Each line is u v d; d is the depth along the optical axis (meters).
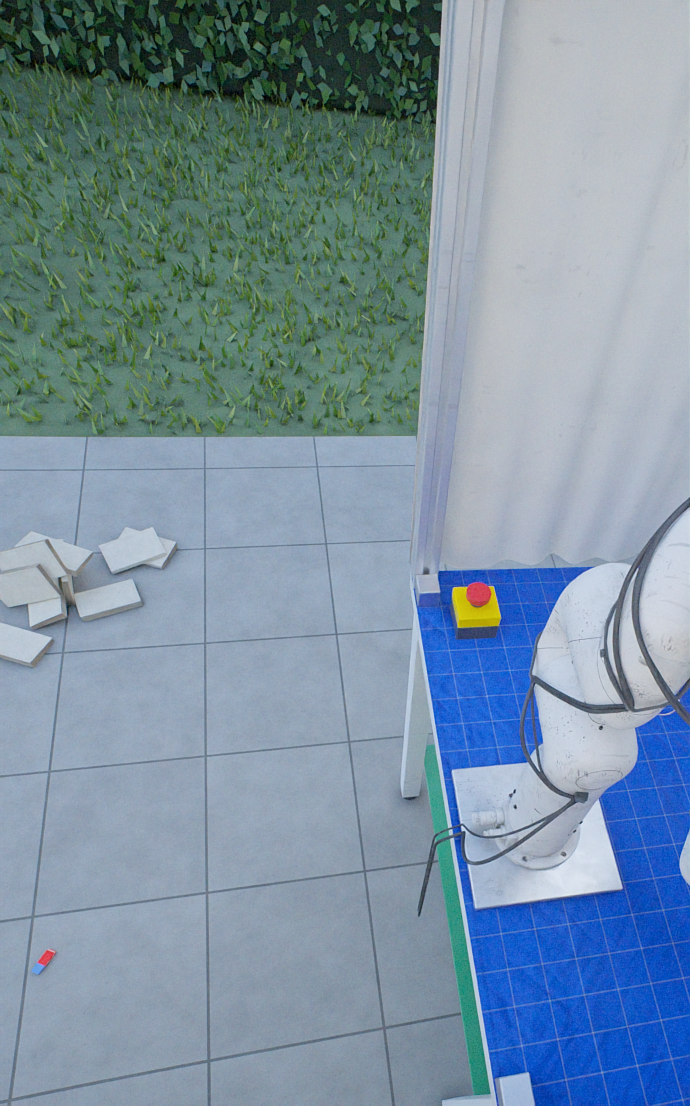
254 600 2.139
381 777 1.902
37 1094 1.427
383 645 2.124
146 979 1.563
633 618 0.503
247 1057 1.515
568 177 0.689
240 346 2.716
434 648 1.077
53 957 1.558
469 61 0.565
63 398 2.447
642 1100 0.797
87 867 1.667
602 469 1.034
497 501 1.048
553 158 0.670
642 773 1.018
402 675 2.080
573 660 0.623
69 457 2.324
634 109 0.654
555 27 0.593
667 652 0.511
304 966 1.628
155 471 2.350
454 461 0.983
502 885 0.889
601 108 0.653
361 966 1.647
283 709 1.963
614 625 0.529
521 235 0.725
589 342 0.845
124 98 3.503
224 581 2.159
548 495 1.059
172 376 2.602
